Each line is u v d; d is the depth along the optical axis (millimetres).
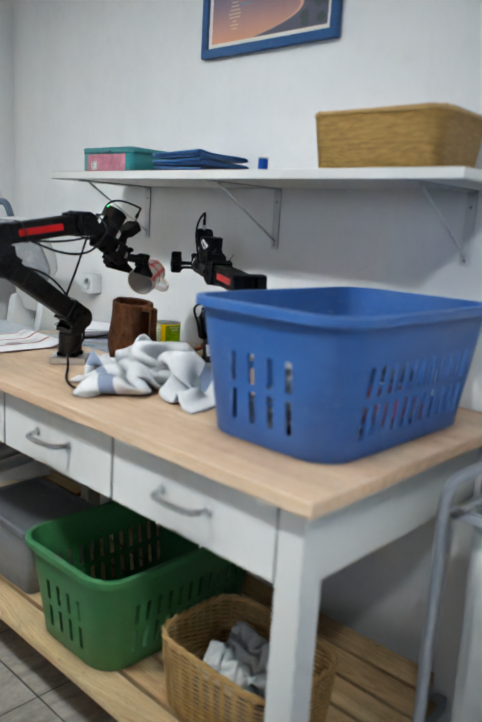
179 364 1557
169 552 2127
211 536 1205
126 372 1631
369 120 1422
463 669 1258
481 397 1590
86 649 1639
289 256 1937
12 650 2028
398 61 1646
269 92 1924
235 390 1396
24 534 1876
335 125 1477
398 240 1695
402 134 1380
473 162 1463
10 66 2817
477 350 1585
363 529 1210
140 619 1636
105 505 1944
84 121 2534
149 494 1316
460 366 1391
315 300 1570
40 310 2576
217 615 1661
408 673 1701
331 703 1586
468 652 1240
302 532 1055
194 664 1419
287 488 1049
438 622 1732
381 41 1671
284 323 1133
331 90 1783
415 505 1343
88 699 1843
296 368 1136
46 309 2584
